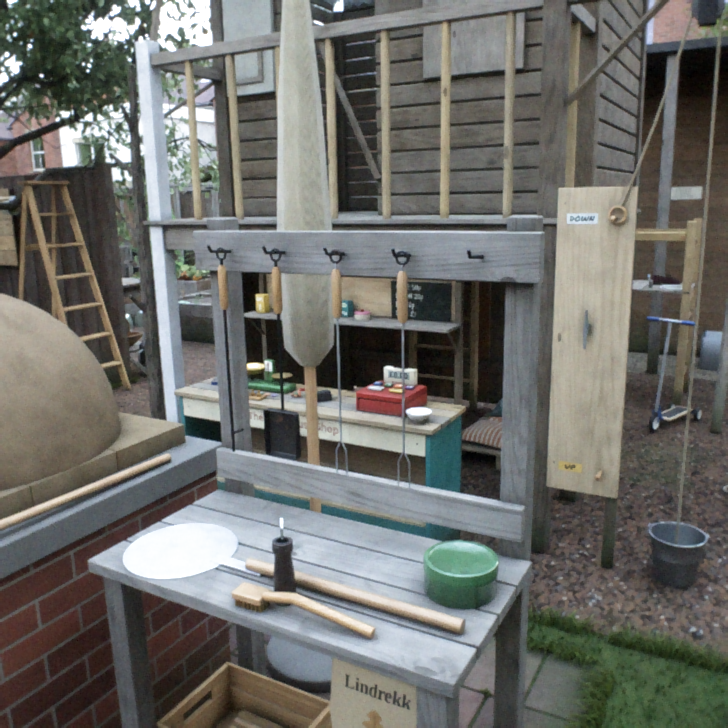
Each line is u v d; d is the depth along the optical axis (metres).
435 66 3.569
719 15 2.450
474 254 1.434
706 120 6.457
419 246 1.490
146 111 3.782
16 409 1.717
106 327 6.077
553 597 2.831
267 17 3.975
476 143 3.580
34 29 4.548
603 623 2.595
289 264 1.664
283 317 2.176
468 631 1.300
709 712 2.172
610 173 3.803
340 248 1.586
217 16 4.162
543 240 1.376
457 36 3.481
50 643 1.700
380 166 3.870
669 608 2.731
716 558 3.097
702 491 3.802
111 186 6.003
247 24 4.049
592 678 2.306
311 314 2.120
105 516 1.792
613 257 2.741
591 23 3.098
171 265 4.000
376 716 1.514
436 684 1.175
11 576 1.590
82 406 1.882
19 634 1.621
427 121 3.683
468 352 5.383
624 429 4.844
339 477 1.730
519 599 1.583
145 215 4.038
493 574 1.381
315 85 2.026
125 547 1.647
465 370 5.427
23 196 5.722
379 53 3.733
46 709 1.706
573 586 2.907
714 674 2.346
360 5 5.207
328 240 1.597
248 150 4.278
